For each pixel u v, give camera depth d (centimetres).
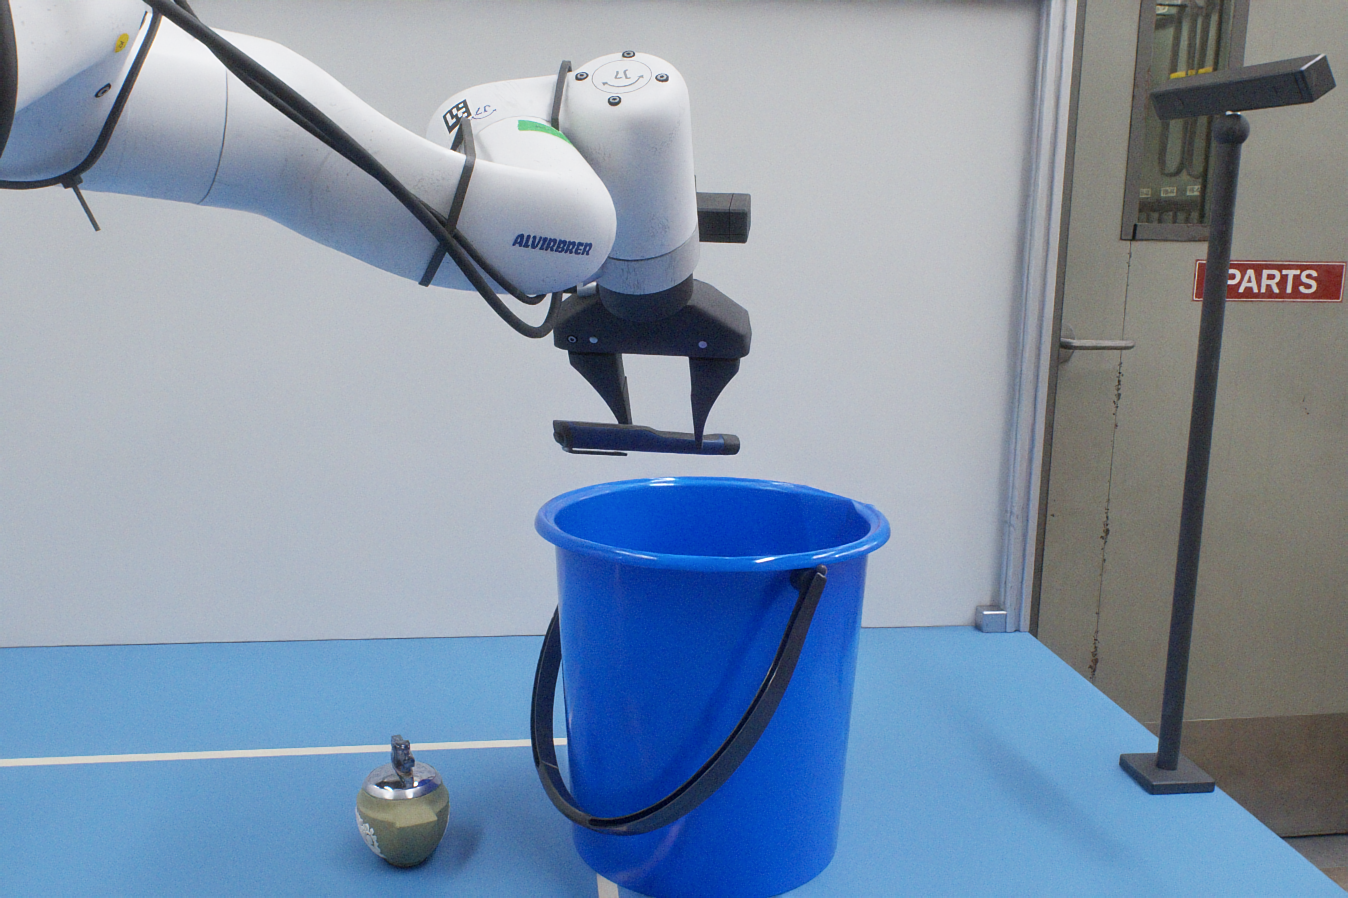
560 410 136.9
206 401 132.1
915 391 141.4
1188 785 103.8
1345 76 207.3
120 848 91.9
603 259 65.0
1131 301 209.0
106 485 132.5
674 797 79.5
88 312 128.9
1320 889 89.0
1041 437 141.2
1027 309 138.6
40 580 133.6
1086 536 216.2
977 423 143.1
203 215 128.4
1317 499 222.2
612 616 82.9
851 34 132.8
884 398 141.1
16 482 131.3
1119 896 87.6
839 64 133.2
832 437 141.3
